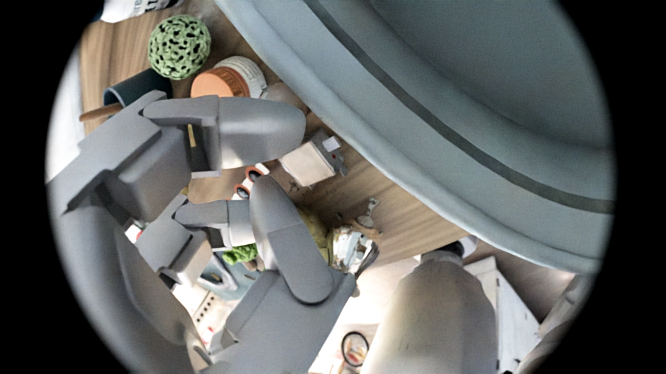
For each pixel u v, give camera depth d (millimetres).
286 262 76
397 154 88
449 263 380
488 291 1299
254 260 510
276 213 89
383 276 1963
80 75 285
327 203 341
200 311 2610
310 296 70
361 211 329
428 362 248
